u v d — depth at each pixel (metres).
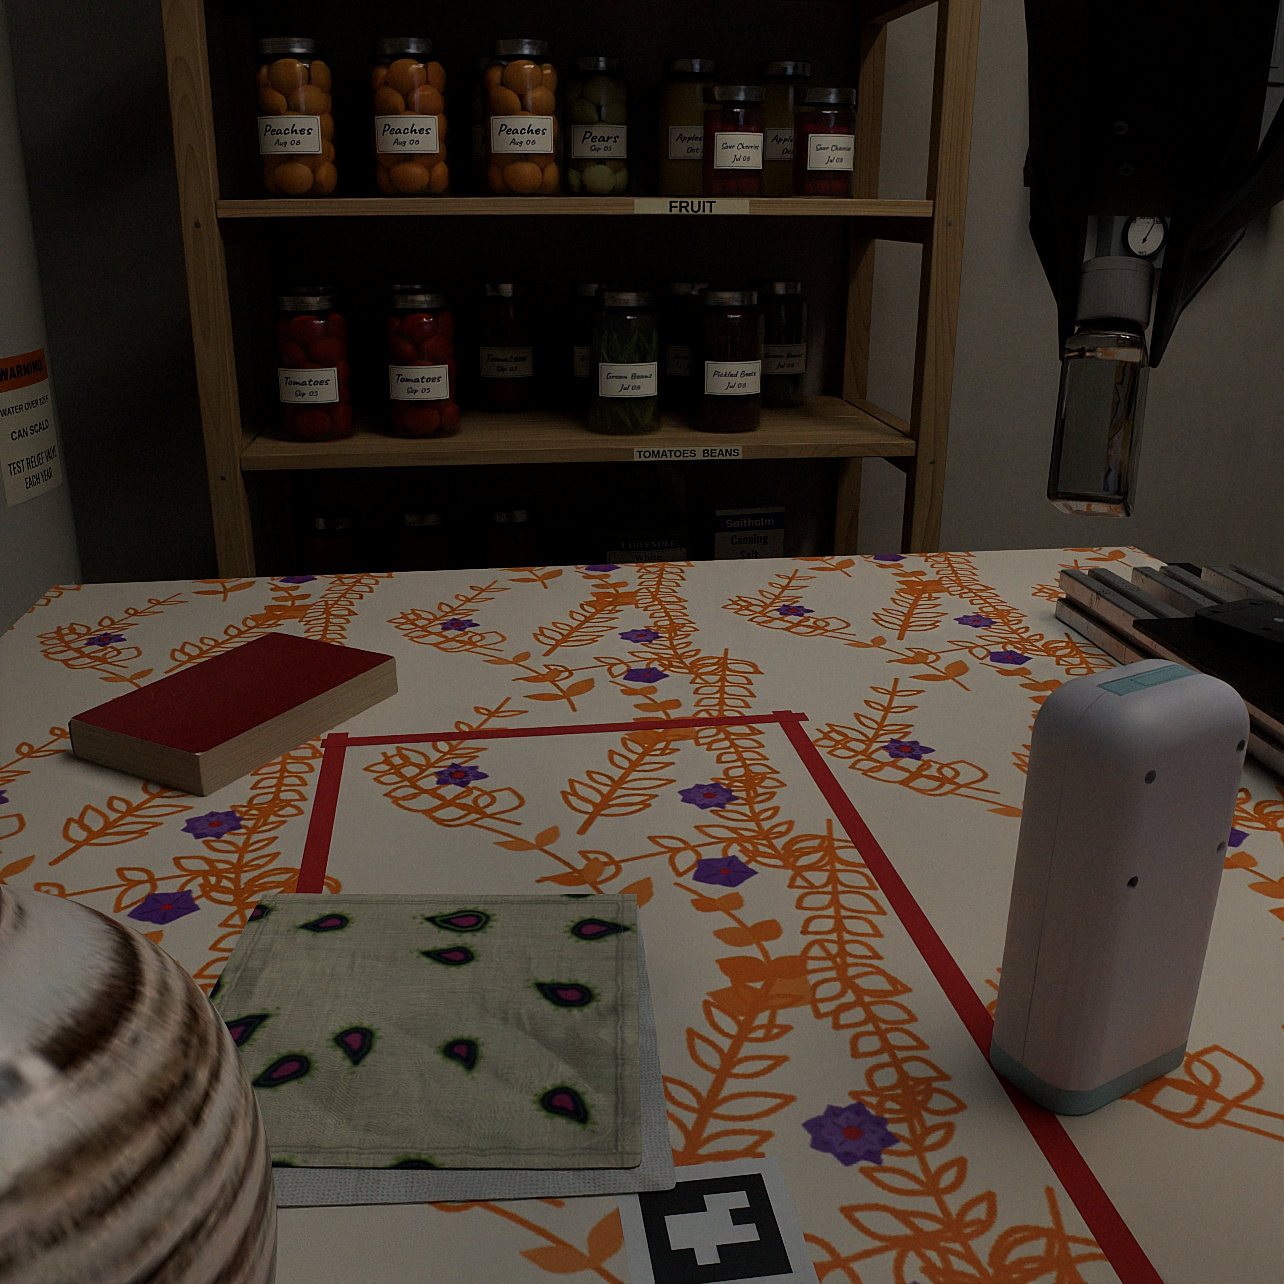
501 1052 0.476
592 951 0.541
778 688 0.840
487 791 0.693
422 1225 0.396
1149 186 0.442
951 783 0.703
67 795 0.684
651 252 1.752
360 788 0.696
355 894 0.587
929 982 0.523
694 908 0.579
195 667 0.802
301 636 0.937
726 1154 0.427
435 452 1.425
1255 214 0.339
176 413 1.751
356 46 1.616
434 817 0.664
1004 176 1.770
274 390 1.705
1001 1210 0.402
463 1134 0.433
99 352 1.710
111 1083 0.153
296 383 1.438
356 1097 0.451
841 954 0.543
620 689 0.838
